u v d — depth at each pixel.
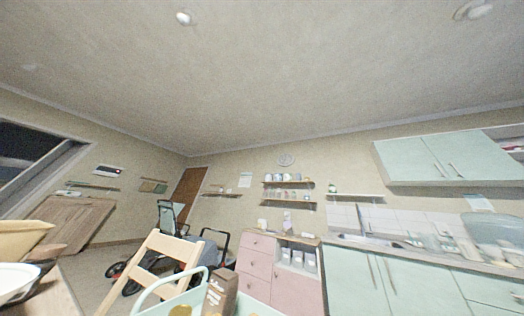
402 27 0.885
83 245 1.867
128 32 1.059
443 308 0.631
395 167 1.249
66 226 1.781
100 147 2.394
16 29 1.114
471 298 0.615
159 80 1.466
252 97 1.571
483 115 1.378
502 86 1.186
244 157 2.724
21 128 3.007
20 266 0.322
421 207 1.205
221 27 0.974
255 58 1.156
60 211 1.764
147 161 2.957
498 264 0.651
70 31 1.091
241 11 0.884
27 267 0.320
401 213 1.239
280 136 2.352
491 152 1.026
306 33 0.961
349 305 0.759
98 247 2.166
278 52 1.095
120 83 1.556
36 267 0.318
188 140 2.864
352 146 1.823
